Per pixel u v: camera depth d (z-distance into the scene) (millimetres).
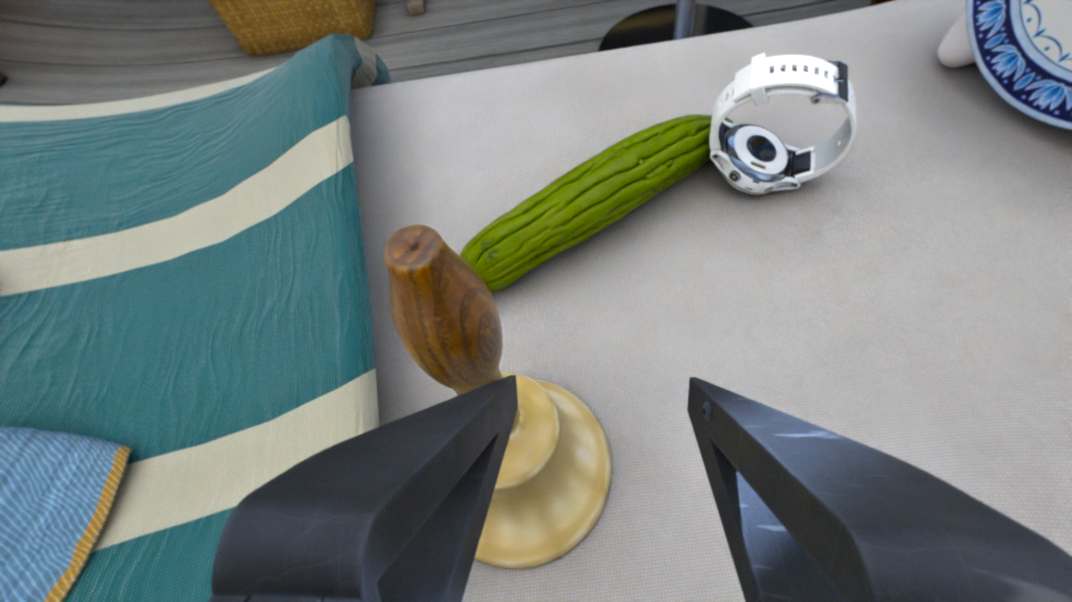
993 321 268
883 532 66
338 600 70
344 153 310
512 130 371
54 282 330
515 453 197
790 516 83
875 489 76
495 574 230
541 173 348
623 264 305
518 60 1326
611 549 231
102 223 353
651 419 258
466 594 227
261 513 73
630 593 222
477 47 1369
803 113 352
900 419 247
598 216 290
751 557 103
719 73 380
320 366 262
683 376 267
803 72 263
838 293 283
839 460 86
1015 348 260
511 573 230
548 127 369
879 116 344
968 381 254
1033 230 291
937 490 76
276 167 333
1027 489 231
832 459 86
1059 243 286
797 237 304
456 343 132
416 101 396
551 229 282
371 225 338
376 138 379
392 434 100
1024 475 233
